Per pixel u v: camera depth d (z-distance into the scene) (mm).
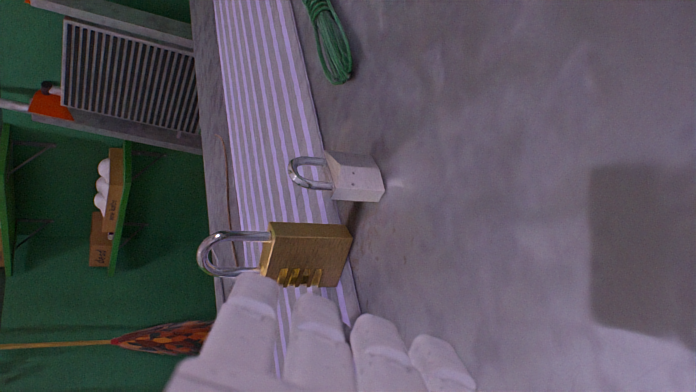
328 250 366
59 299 1893
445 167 286
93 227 1871
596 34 207
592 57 208
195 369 86
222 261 677
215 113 753
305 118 457
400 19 334
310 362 128
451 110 284
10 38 1320
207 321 1935
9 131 1520
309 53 461
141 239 2128
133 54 1296
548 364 219
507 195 245
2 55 1353
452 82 285
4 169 1456
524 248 234
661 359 178
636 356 186
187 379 82
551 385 217
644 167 187
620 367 191
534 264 228
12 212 1732
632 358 187
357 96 379
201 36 867
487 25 263
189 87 1390
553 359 217
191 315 2042
